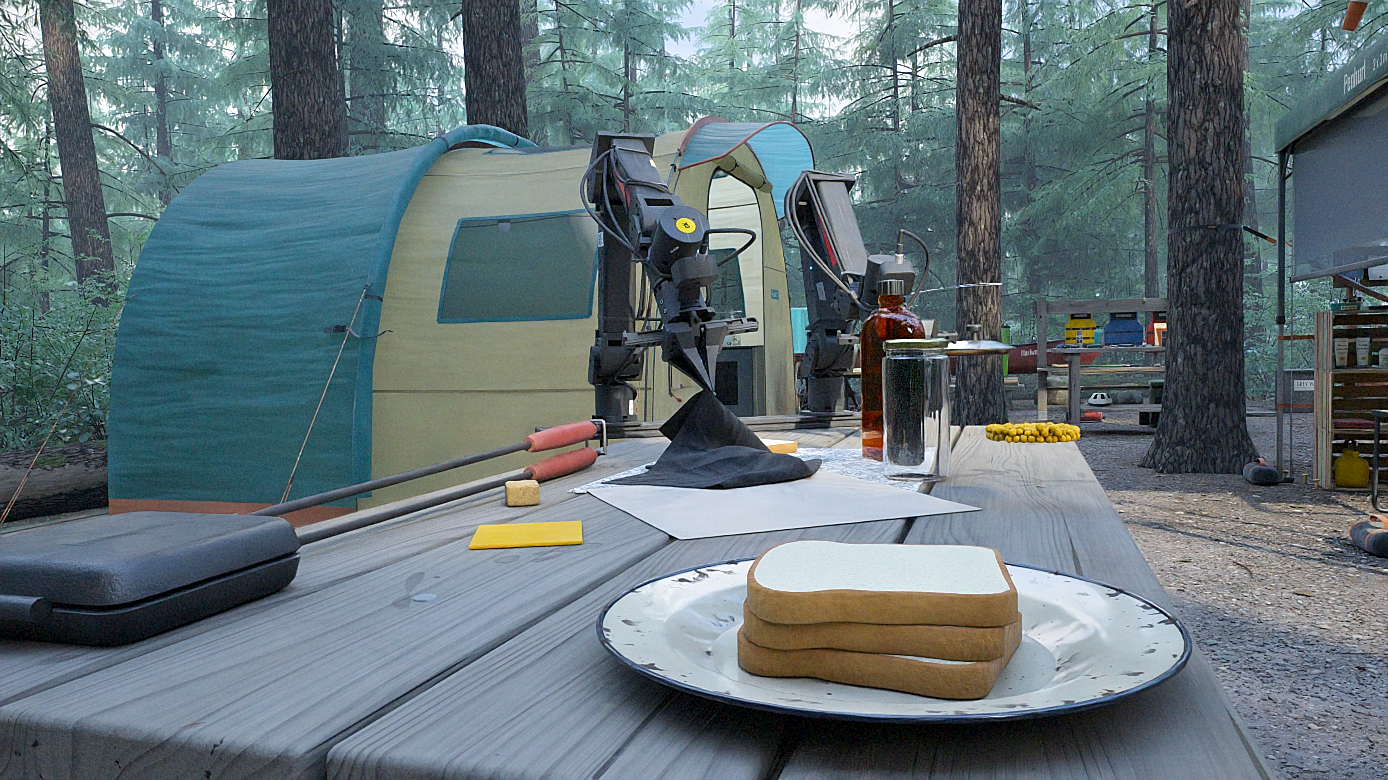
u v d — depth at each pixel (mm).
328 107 9239
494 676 429
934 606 390
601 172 1430
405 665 447
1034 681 401
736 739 354
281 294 4768
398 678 429
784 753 366
